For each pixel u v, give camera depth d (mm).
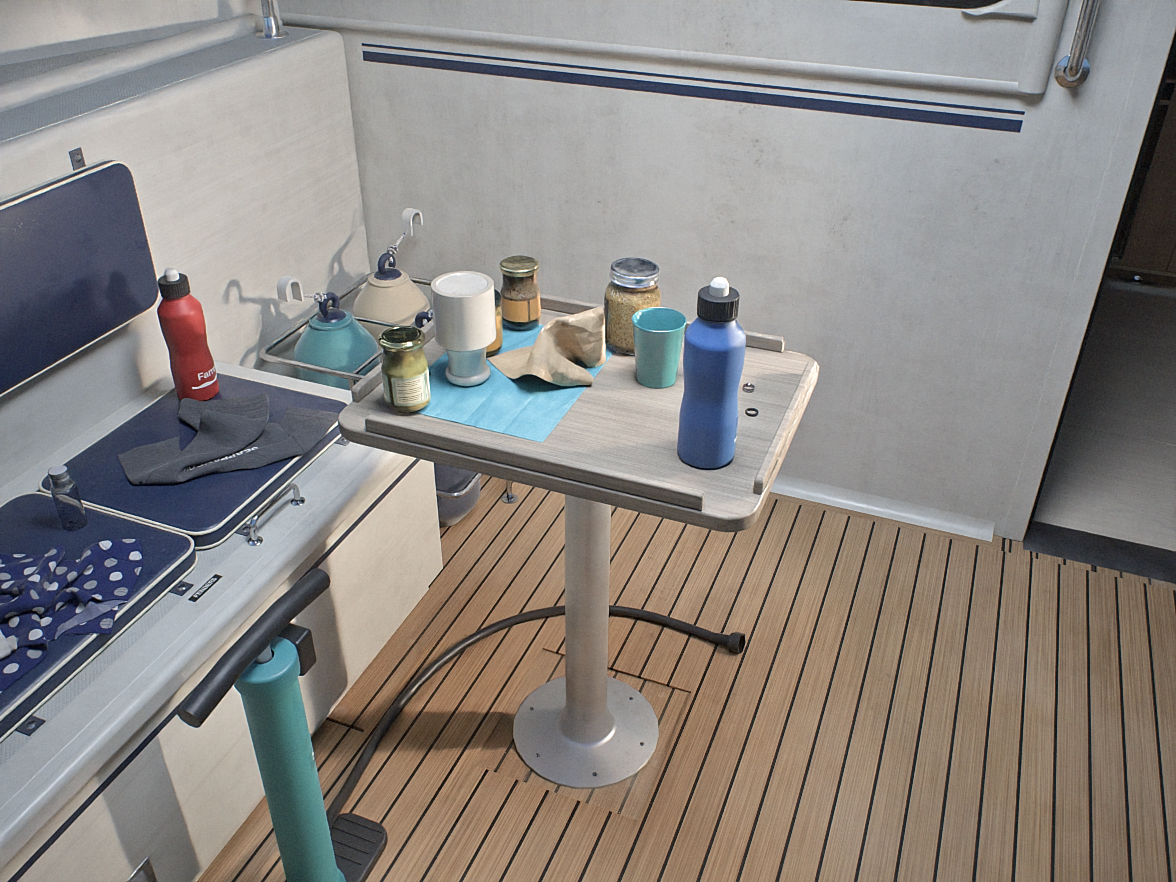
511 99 2216
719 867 1598
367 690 1907
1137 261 3405
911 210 2018
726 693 1900
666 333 1399
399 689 1903
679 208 2198
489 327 1408
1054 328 2030
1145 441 2638
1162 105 3268
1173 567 2211
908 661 1972
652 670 1948
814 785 1729
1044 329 2038
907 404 2229
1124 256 3412
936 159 1953
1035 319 2035
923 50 1846
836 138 2002
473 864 1600
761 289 2221
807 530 2311
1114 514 2377
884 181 2009
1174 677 1942
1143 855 1621
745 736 1816
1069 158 1866
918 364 2174
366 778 1735
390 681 1926
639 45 2036
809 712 1863
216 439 1706
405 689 1885
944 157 1945
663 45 2018
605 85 2121
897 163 1983
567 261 2367
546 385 1459
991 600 2119
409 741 1802
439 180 2385
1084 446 2616
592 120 2171
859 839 1642
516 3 2080
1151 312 3272
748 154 2083
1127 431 2678
